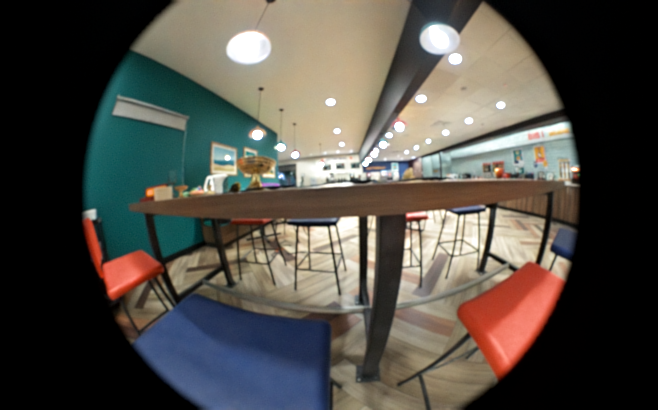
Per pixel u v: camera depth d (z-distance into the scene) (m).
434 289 0.958
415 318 0.721
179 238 1.535
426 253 1.626
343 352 0.559
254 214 0.234
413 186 0.205
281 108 3.578
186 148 1.721
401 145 5.920
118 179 0.467
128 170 0.638
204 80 1.614
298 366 0.133
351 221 3.685
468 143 4.038
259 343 0.169
